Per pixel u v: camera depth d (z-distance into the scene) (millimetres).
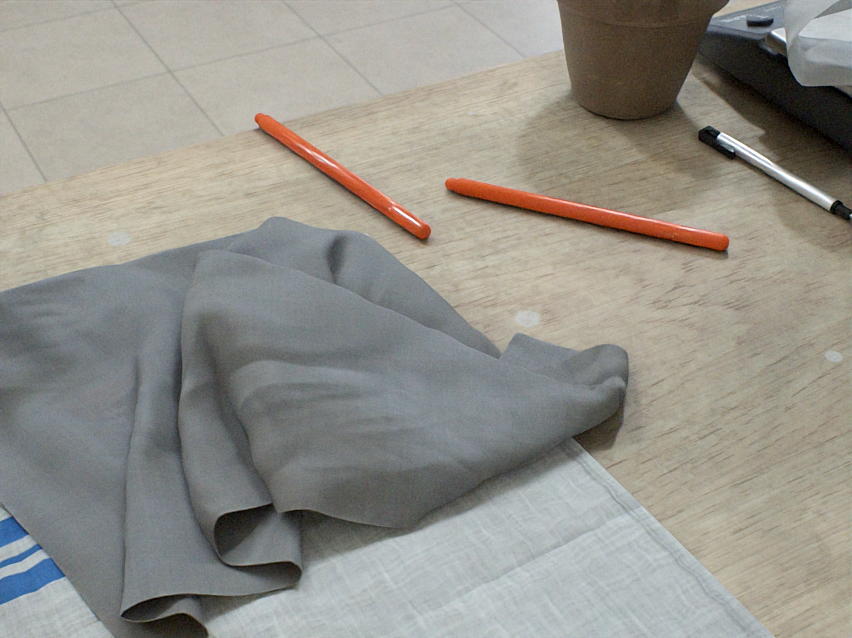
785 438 579
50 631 491
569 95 819
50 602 502
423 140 774
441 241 693
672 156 763
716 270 676
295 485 523
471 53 2659
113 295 631
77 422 573
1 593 505
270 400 549
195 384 564
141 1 2830
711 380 609
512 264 678
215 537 523
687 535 533
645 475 560
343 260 646
